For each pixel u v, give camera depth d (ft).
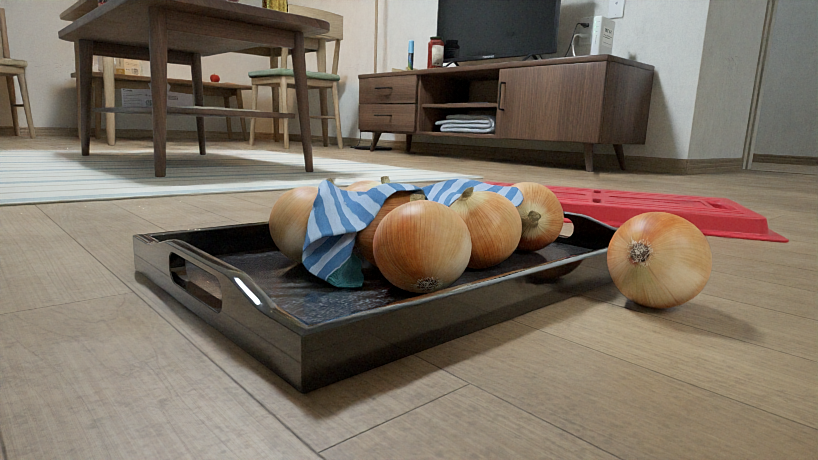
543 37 7.377
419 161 7.428
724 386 0.983
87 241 1.936
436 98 8.840
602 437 0.802
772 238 2.439
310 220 1.471
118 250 1.822
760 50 8.036
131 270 1.588
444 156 9.083
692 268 1.288
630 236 1.364
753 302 1.503
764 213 3.379
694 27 6.591
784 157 11.265
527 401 0.901
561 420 0.846
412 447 0.759
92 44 5.704
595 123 6.292
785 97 11.146
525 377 0.990
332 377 0.924
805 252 2.218
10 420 0.789
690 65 6.672
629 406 0.897
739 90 7.739
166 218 2.443
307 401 0.874
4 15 10.441
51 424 0.782
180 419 0.808
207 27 4.133
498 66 7.256
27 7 10.821
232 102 14.071
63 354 1.013
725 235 2.488
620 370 1.034
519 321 1.282
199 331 1.148
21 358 0.990
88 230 2.123
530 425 0.828
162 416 0.814
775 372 1.051
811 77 10.784
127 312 1.244
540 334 1.204
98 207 2.671
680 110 6.818
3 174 3.806
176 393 0.884
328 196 1.507
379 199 1.499
